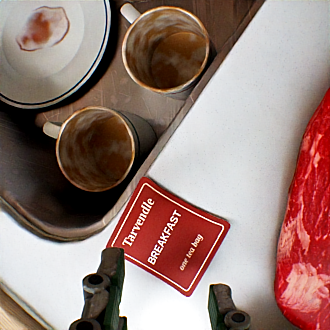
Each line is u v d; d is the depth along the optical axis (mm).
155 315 307
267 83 278
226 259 291
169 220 293
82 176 431
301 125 274
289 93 275
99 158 488
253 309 288
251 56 280
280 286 267
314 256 260
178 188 297
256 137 282
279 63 276
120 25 481
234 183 288
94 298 200
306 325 263
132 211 301
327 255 257
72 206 397
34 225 342
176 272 292
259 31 278
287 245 265
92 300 200
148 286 307
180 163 296
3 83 511
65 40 494
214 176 291
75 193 428
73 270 322
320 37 267
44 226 340
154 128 476
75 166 433
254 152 283
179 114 307
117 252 235
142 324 310
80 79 480
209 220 290
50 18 498
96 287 205
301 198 261
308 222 260
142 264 298
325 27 266
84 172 443
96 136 487
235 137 286
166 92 379
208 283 295
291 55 273
